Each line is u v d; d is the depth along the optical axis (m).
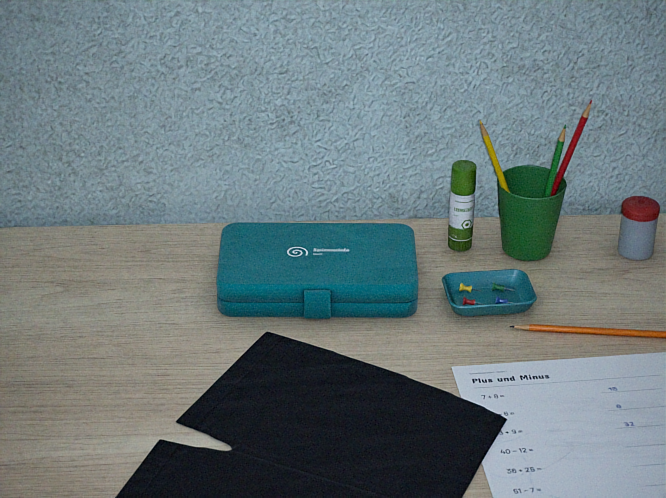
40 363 1.520
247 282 1.572
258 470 1.385
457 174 1.651
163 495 1.355
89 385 1.491
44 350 1.538
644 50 1.686
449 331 1.571
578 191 1.773
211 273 1.657
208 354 1.535
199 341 1.553
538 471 1.390
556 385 1.496
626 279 1.654
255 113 1.700
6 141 1.701
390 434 1.429
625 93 1.712
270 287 1.569
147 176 1.733
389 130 1.720
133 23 1.638
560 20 1.663
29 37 1.640
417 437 1.426
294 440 1.420
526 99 1.709
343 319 1.587
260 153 1.725
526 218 1.646
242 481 1.372
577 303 1.615
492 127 1.725
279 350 1.537
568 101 1.713
